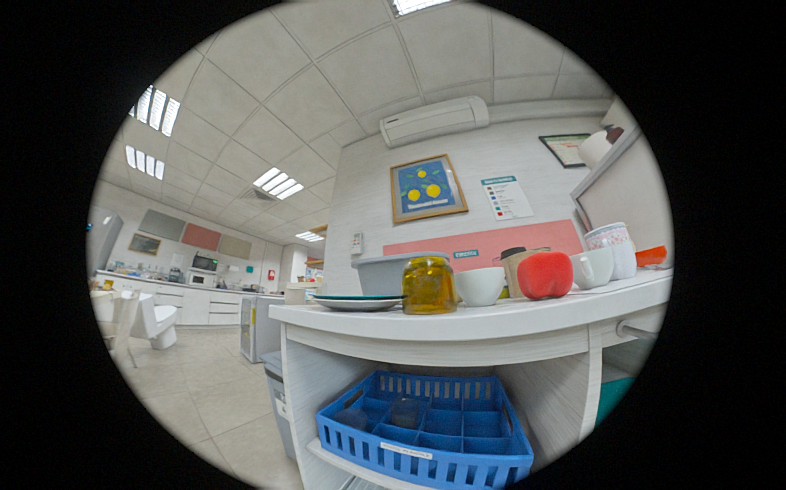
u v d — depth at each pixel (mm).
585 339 92
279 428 368
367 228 989
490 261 646
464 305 261
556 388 116
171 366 633
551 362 147
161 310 953
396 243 878
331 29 402
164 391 369
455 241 742
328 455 164
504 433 162
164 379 461
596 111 423
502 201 692
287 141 1295
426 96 914
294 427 191
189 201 1869
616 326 76
